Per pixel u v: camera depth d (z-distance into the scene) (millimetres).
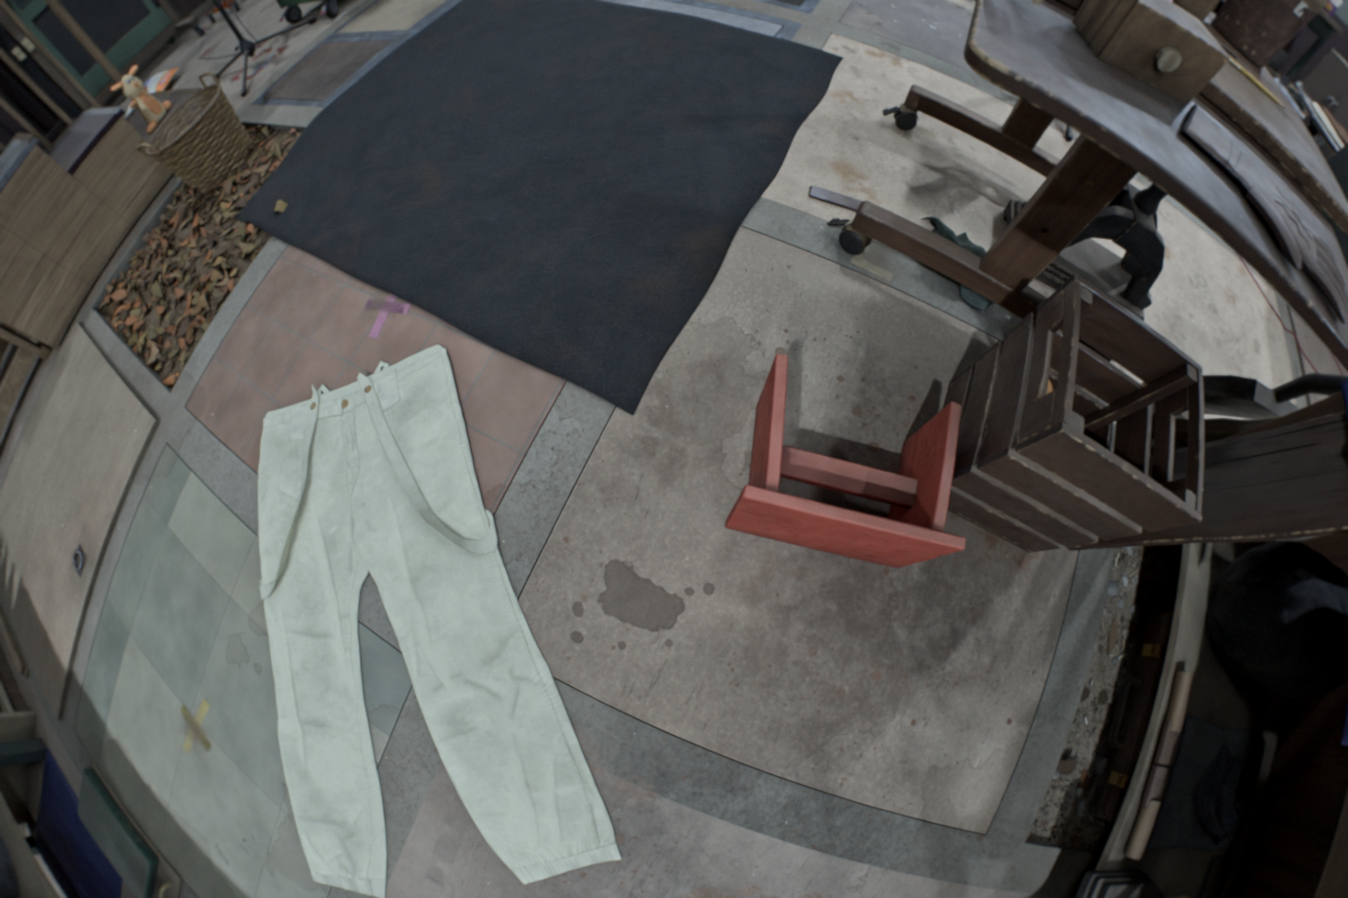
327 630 684
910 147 1011
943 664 668
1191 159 223
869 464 771
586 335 841
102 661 634
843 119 1038
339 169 1024
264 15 1595
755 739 645
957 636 681
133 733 590
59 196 734
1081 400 633
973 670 662
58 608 645
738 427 793
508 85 1095
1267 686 406
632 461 778
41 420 817
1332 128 774
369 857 560
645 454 781
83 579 675
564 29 1191
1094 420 626
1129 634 675
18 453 783
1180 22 190
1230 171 214
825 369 823
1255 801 391
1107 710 636
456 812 604
